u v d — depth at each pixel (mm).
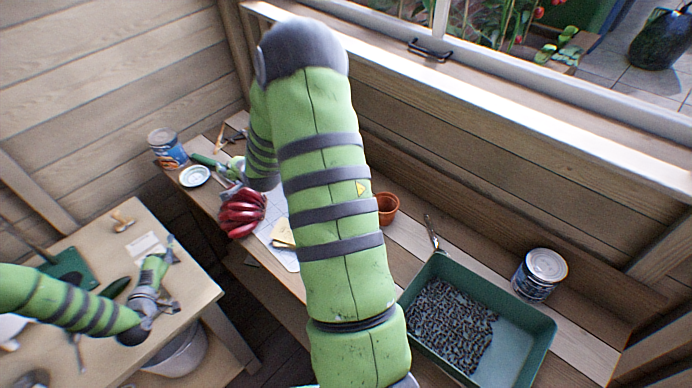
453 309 879
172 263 1118
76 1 953
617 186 744
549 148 798
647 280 768
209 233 1577
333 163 361
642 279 775
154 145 1160
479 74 786
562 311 867
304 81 366
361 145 389
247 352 1440
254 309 1792
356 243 356
